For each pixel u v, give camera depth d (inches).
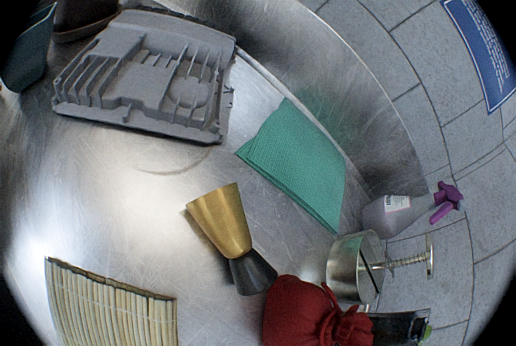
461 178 7.48
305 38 8.53
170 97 5.47
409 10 4.08
